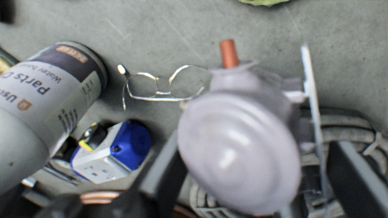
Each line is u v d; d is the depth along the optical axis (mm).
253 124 54
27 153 109
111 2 179
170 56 207
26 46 203
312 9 181
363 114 230
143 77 221
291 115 64
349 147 65
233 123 55
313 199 332
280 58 207
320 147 57
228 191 56
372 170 57
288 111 64
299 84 81
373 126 208
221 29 192
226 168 52
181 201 379
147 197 53
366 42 197
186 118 68
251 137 52
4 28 192
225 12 184
